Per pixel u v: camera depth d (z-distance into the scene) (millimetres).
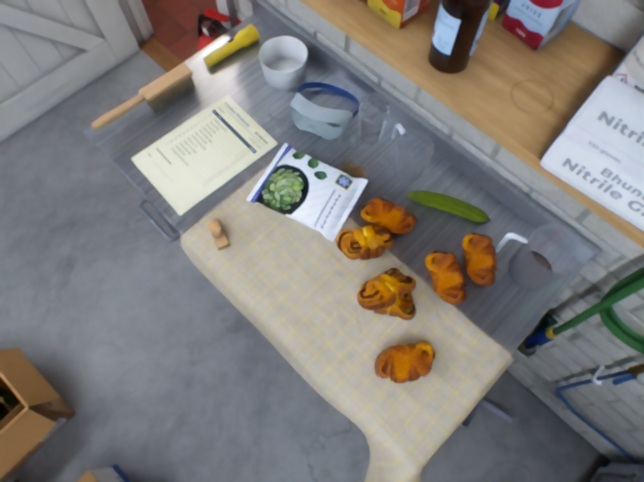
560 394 1510
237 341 1867
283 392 1789
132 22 2397
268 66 1266
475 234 1021
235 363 1833
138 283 1966
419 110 1132
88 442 1718
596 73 666
